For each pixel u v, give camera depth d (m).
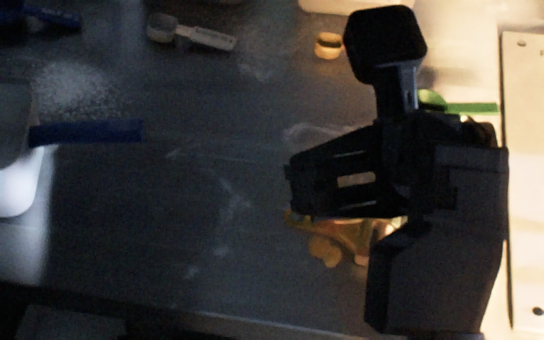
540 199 1.070
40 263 1.068
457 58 1.246
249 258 1.055
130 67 1.274
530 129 1.141
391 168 0.582
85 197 1.128
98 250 1.075
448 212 0.525
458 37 1.273
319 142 1.163
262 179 1.130
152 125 1.200
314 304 1.010
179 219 1.098
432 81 1.221
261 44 1.288
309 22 1.312
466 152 0.529
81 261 1.067
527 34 1.252
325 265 1.043
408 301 0.522
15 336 1.605
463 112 1.127
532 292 0.990
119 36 1.318
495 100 1.192
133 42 1.307
